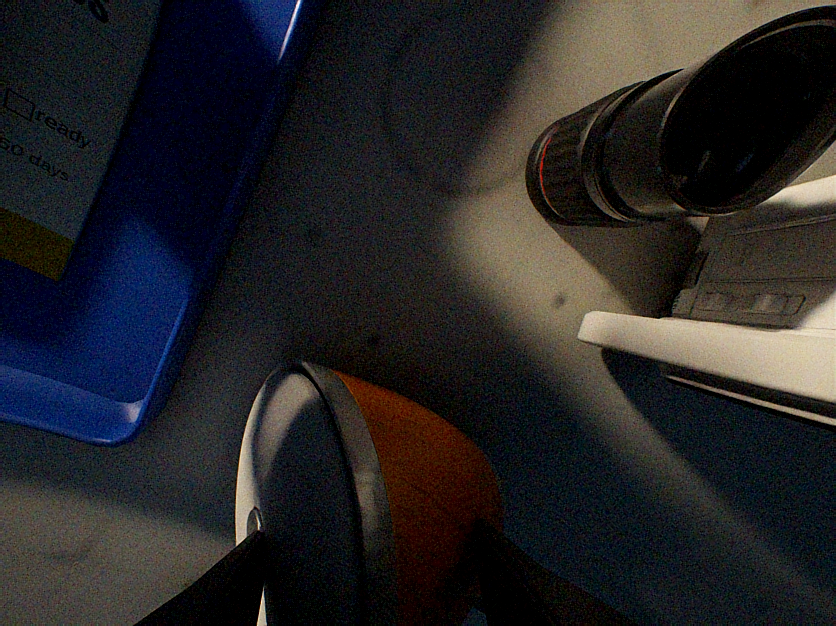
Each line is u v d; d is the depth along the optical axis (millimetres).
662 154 95
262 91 144
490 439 188
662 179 97
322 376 112
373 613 85
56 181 145
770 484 205
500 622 96
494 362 179
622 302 177
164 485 180
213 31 140
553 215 158
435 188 160
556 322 177
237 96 144
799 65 99
